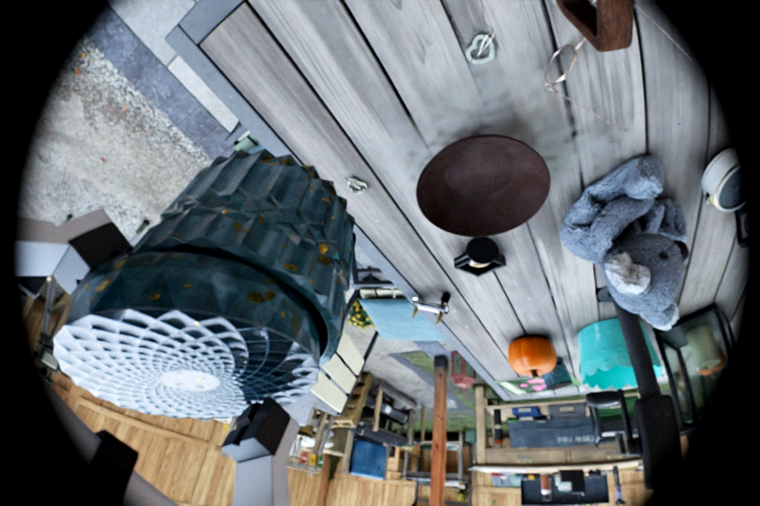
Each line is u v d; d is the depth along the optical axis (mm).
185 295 70
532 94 369
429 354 2974
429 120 413
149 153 1465
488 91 374
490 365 1049
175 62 1101
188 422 4841
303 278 94
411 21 325
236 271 81
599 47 182
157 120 1316
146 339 73
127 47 1055
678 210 428
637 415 490
